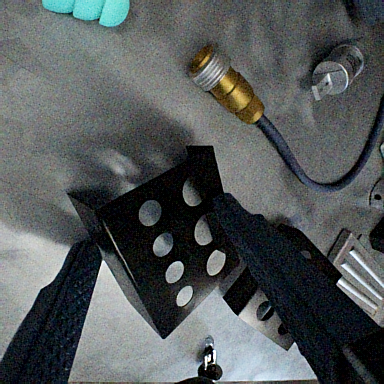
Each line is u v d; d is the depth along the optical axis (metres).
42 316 0.080
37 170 0.118
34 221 0.124
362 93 0.229
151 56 0.129
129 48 0.123
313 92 0.178
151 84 0.133
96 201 0.137
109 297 0.158
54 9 0.093
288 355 0.312
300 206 0.231
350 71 0.168
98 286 0.152
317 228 0.256
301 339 0.060
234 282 0.213
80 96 0.118
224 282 0.209
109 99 0.125
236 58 0.154
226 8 0.141
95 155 0.130
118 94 0.127
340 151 0.237
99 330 0.162
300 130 0.201
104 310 0.159
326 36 0.186
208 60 0.124
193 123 0.152
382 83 0.241
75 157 0.125
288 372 0.328
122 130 0.133
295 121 0.195
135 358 0.184
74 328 0.086
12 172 0.114
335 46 0.194
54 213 0.128
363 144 0.255
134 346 0.180
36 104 0.111
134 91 0.130
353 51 0.170
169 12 0.127
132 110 0.132
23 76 0.105
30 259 0.128
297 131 0.200
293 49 0.174
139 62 0.127
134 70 0.127
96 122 0.125
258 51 0.160
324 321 0.053
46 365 0.067
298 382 1.421
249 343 0.257
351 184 0.265
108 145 0.131
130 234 0.106
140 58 0.127
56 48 0.108
